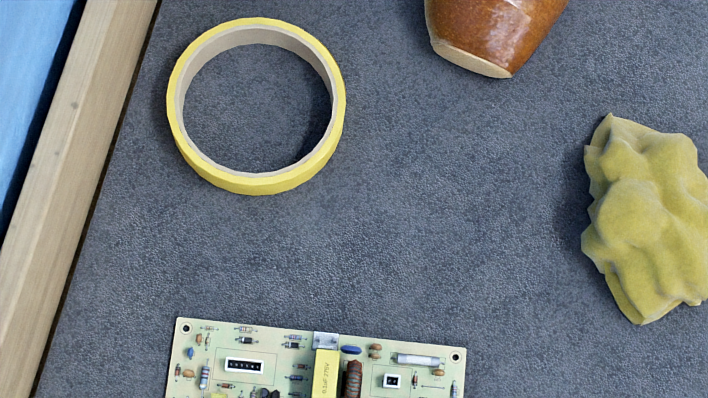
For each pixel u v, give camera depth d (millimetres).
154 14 553
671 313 518
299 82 536
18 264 443
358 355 499
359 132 531
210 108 529
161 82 530
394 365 499
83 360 491
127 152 519
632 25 558
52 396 486
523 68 547
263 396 483
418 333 506
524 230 524
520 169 532
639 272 497
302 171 504
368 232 518
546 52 550
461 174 529
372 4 550
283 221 516
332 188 522
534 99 543
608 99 546
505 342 508
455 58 530
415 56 544
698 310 520
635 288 497
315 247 514
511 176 531
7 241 445
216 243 511
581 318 514
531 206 527
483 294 514
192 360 492
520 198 528
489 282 515
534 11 510
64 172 462
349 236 516
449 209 524
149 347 495
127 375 491
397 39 546
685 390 508
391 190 524
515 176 531
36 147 458
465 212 524
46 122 461
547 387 504
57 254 484
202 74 533
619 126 530
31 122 481
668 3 563
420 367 499
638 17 560
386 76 540
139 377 491
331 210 519
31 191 452
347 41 544
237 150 524
